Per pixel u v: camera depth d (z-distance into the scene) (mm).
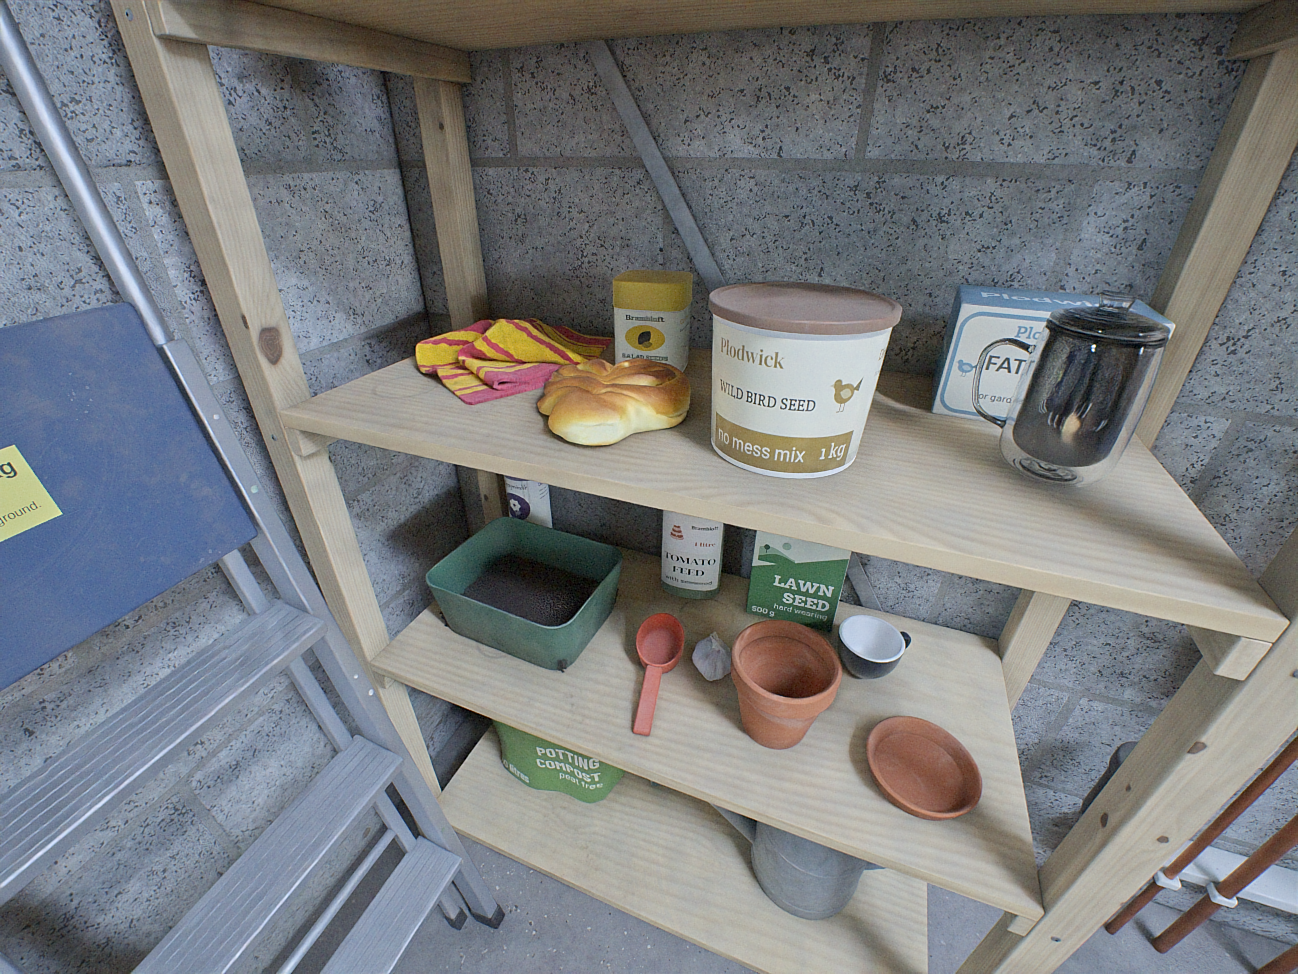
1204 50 464
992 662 774
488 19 537
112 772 448
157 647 630
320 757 895
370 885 985
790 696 704
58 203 476
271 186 649
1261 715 343
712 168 664
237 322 534
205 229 490
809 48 572
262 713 780
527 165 746
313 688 669
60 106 461
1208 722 361
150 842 660
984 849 559
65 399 422
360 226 774
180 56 431
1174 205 521
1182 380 545
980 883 531
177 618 646
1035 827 967
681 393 532
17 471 398
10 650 395
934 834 573
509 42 644
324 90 682
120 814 621
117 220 519
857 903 853
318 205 709
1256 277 522
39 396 408
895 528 394
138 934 662
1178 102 486
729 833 947
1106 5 446
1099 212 546
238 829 773
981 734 675
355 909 951
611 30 587
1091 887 469
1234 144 454
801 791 615
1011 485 447
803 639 678
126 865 637
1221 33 454
